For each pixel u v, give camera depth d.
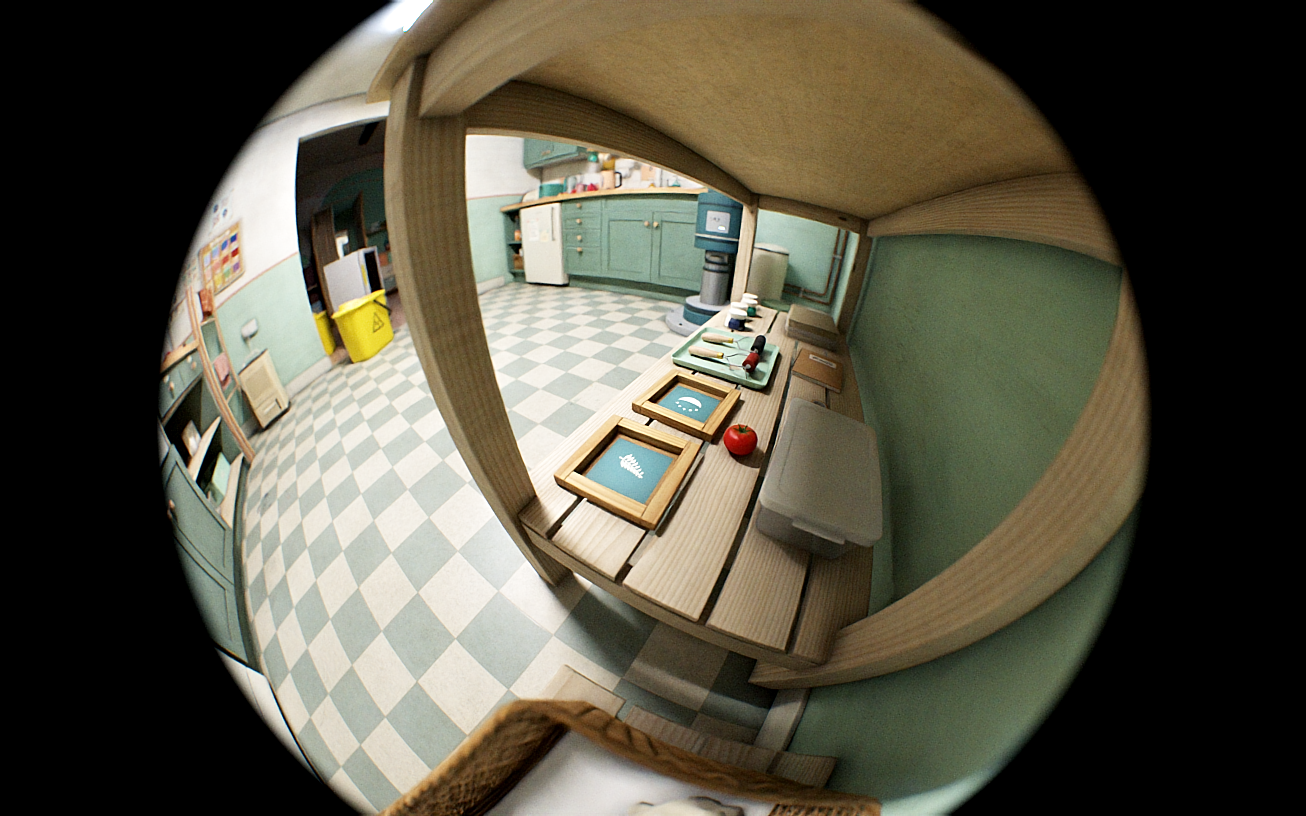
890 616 0.168
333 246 1.823
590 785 0.096
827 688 0.257
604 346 1.482
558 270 2.409
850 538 0.271
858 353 0.926
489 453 0.296
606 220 1.940
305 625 0.213
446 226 0.157
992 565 0.080
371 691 0.203
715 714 0.341
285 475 0.550
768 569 0.325
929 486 0.290
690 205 1.621
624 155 0.326
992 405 0.183
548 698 0.197
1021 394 0.130
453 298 0.196
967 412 0.237
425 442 0.853
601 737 0.092
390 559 0.498
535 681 0.372
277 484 0.496
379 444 0.813
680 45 0.091
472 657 0.379
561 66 0.116
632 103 0.224
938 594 0.123
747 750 0.151
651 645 0.463
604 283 2.372
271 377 0.694
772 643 0.246
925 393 0.373
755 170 0.549
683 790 0.095
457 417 0.243
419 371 1.255
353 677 0.202
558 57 0.099
